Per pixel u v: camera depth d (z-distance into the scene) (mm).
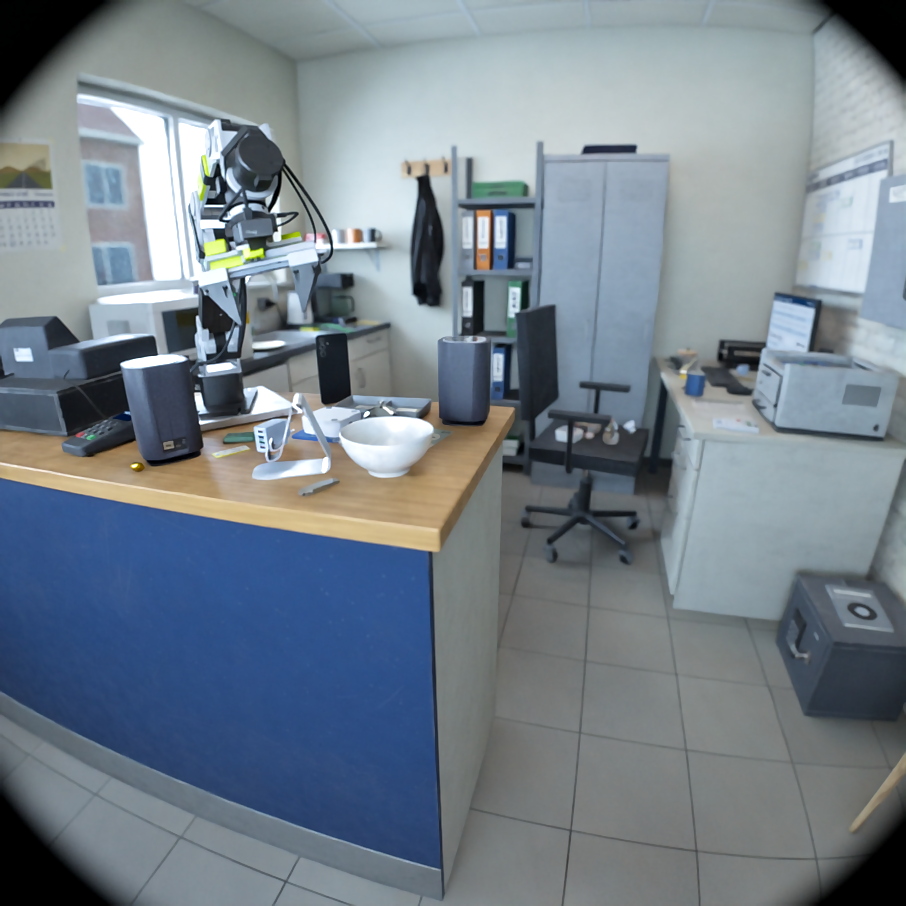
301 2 2202
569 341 2673
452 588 809
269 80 2756
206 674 891
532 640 1776
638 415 2712
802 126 2422
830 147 2195
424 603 691
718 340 2933
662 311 2962
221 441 947
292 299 2986
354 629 744
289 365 2351
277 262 716
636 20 2398
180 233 2480
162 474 795
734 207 2665
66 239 1748
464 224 2769
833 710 1372
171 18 1982
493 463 1069
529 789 1238
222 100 2427
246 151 619
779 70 2352
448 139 2931
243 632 816
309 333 2856
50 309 1729
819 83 2250
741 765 1267
